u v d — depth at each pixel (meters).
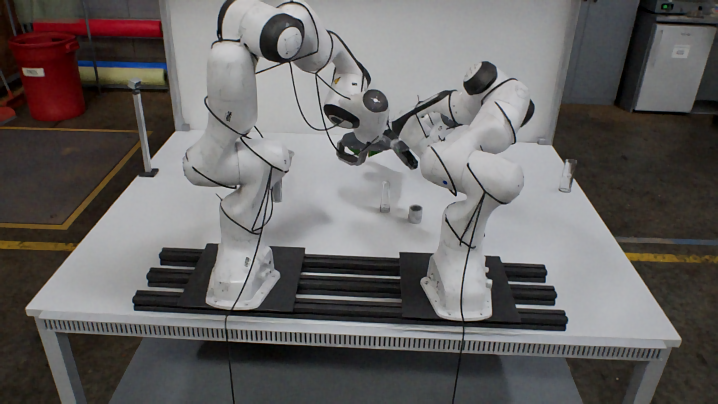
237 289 1.431
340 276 1.576
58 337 1.553
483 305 1.435
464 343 1.439
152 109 5.327
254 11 1.207
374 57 2.425
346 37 2.390
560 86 2.424
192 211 1.955
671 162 4.531
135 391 2.039
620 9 5.299
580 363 2.545
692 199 3.974
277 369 2.152
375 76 2.464
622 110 5.623
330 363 2.187
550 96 2.470
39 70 4.770
